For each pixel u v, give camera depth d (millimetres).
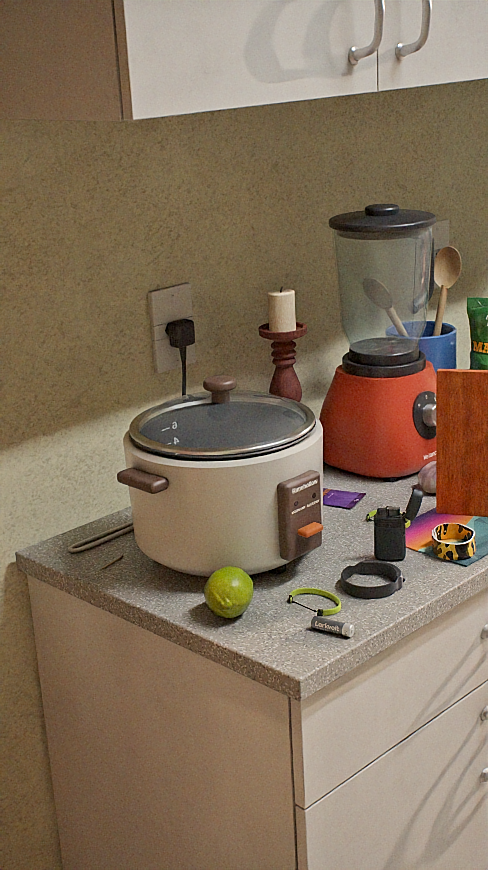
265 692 1299
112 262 1617
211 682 1366
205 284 1750
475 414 1555
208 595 1347
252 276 1817
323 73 1391
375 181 1983
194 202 1703
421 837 1500
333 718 1312
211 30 1255
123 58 1190
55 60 1264
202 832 1464
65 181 1536
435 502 1662
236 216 1768
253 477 1379
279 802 1335
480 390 1542
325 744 1311
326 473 1792
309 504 1421
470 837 1593
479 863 1626
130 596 1433
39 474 1599
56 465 1617
